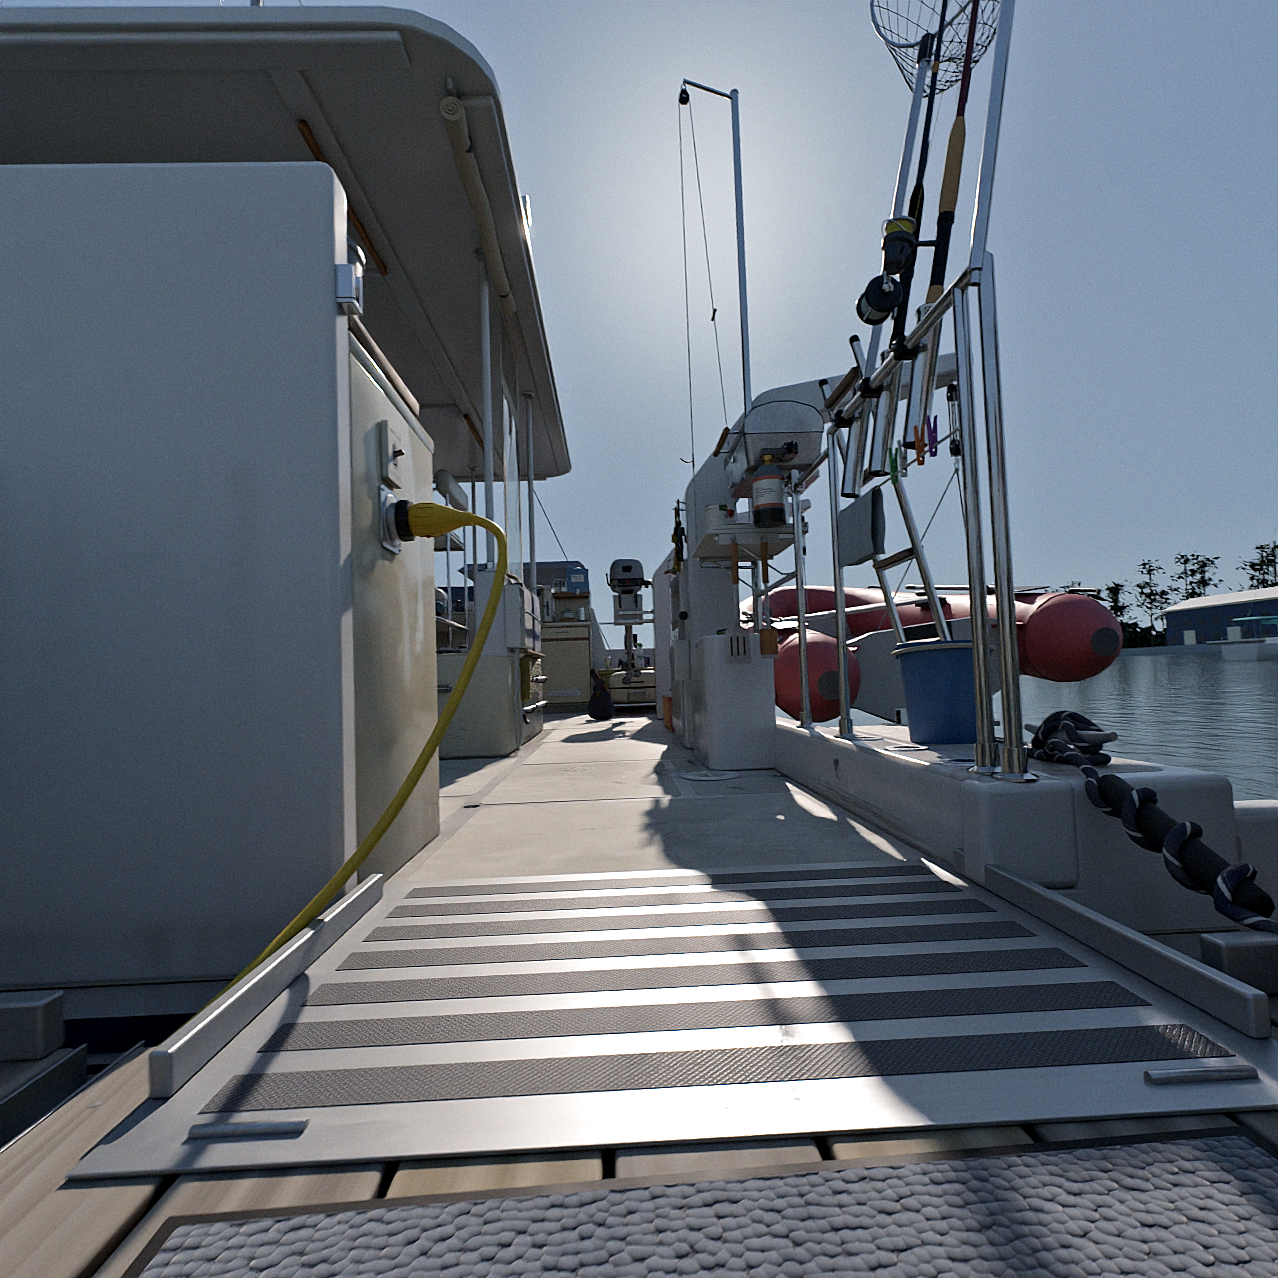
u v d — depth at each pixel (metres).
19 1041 0.609
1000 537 1.015
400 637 1.256
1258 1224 0.381
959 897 0.943
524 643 3.212
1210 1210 0.392
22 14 1.995
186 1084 0.557
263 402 0.964
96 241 0.967
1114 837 0.974
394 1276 0.367
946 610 4.074
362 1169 0.458
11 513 0.946
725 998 0.672
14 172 0.968
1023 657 3.295
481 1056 0.583
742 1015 0.636
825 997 0.666
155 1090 0.536
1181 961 0.638
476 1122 0.496
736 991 0.686
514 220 2.868
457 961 0.784
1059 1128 0.474
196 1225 0.407
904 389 2.988
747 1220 0.396
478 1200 0.422
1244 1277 0.348
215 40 2.035
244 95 2.257
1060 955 0.743
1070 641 3.069
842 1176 0.428
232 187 0.977
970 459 1.095
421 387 4.508
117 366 0.960
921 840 1.214
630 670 5.520
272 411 0.964
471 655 1.080
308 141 2.376
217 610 0.949
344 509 0.993
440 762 2.869
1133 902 0.971
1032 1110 0.487
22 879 0.924
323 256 0.978
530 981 0.725
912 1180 0.423
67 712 0.936
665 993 0.688
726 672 2.323
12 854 0.925
